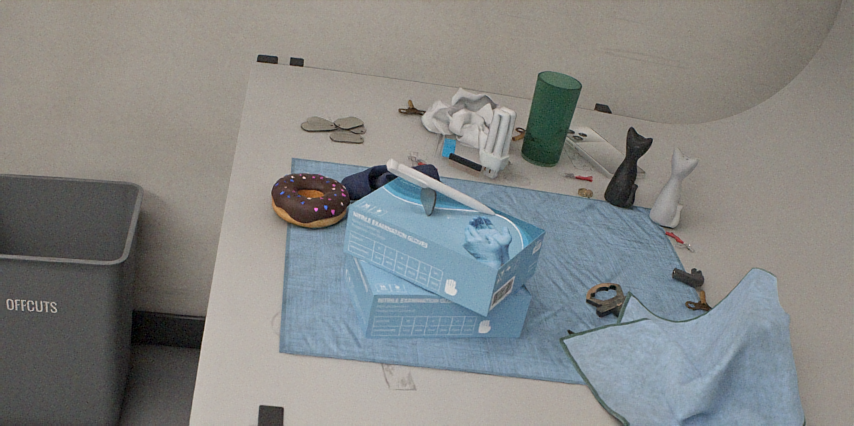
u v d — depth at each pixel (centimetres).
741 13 166.5
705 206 146.1
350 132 143.6
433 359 103.8
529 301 106.4
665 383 105.0
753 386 101.0
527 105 164.2
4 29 162.6
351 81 159.2
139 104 174.4
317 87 155.0
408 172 99.7
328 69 163.4
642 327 110.2
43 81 169.9
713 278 128.8
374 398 97.6
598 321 115.0
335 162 135.2
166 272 198.7
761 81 175.5
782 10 166.0
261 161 132.0
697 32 169.0
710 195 149.5
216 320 103.1
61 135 177.2
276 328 103.7
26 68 167.9
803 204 144.0
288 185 120.0
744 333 97.9
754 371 100.1
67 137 177.6
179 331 207.0
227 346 100.0
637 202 142.3
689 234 137.6
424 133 147.6
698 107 179.1
